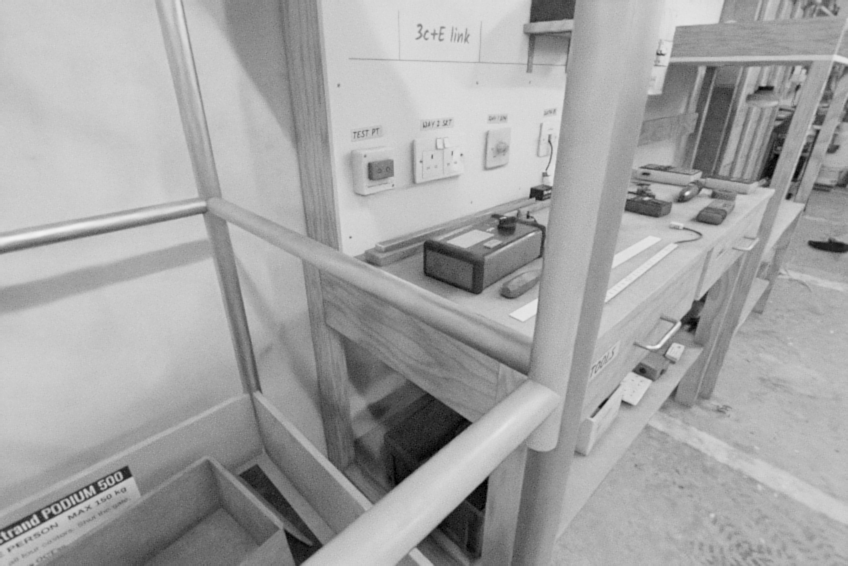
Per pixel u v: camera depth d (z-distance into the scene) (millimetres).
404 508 182
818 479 1384
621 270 771
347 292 805
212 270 785
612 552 1172
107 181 635
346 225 793
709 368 1684
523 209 1061
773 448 1500
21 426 653
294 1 681
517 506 629
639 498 1323
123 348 720
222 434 770
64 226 524
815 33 1205
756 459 1457
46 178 586
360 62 710
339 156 737
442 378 672
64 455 707
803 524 1245
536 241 786
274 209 833
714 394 1755
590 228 212
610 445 1153
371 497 1030
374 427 1210
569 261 218
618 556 1163
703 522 1251
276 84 762
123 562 618
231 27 686
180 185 705
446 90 862
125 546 614
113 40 590
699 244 891
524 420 233
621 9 171
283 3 704
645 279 738
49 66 554
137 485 686
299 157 816
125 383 740
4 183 558
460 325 322
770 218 1405
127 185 654
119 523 598
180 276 749
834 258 3068
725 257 1084
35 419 663
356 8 676
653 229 977
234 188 767
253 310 868
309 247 457
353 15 676
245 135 752
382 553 168
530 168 1162
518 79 1010
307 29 679
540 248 807
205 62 675
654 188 1331
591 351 259
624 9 171
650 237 921
